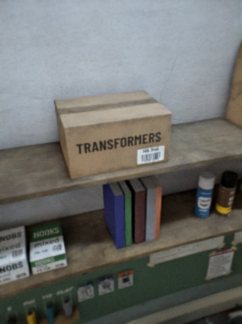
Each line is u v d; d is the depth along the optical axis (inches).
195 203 46.82
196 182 53.13
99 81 38.38
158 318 68.26
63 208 46.60
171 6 36.82
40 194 31.05
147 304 66.80
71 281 54.43
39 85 36.34
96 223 45.94
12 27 32.70
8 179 32.75
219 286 72.54
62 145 36.06
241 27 41.14
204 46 40.72
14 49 33.72
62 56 35.56
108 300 60.62
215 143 39.66
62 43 34.89
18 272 37.22
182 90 42.93
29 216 45.31
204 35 39.96
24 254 37.01
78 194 46.18
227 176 43.49
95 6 34.17
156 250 41.59
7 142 38.58
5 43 33.20
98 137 31.01
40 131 39.20
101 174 33.42
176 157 36.58
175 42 39.13
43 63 35.29
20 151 38.14
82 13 34.09
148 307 67.47
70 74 36.83
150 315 68.81
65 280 53.79
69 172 32.52
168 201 50.43
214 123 45.24
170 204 49.75
